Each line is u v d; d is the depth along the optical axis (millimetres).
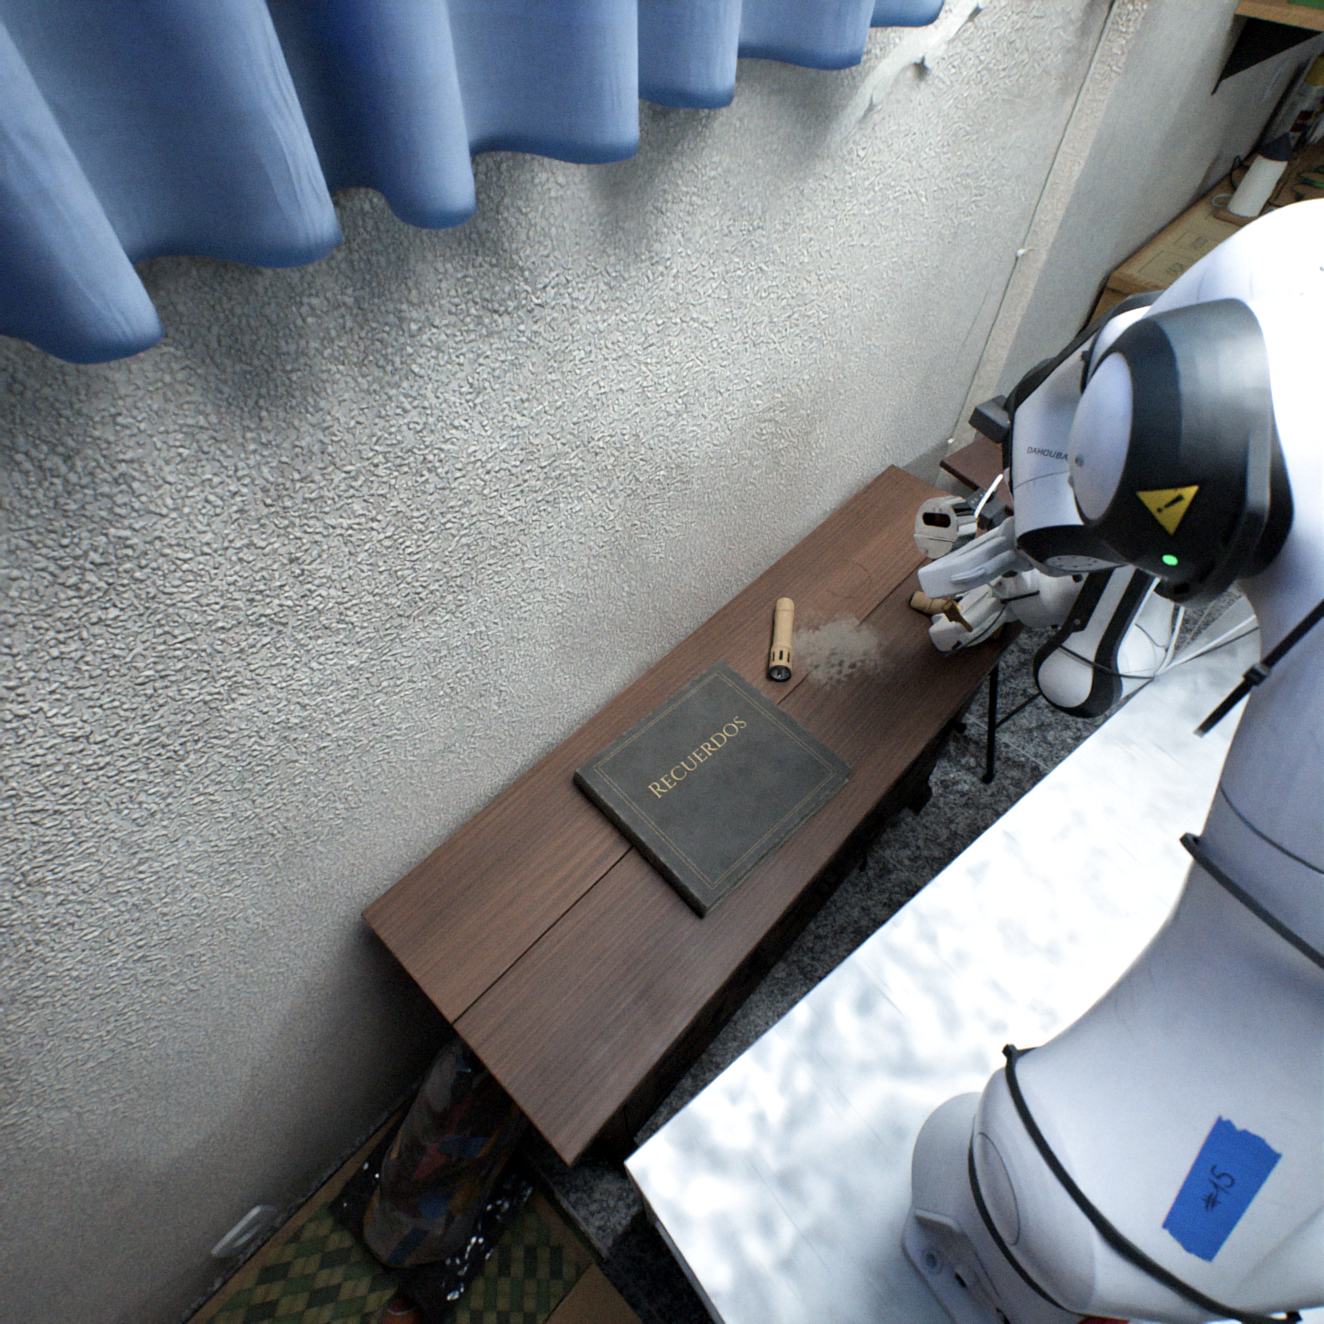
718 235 729
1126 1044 334
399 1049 1265
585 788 965
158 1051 790
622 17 397
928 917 766
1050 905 775
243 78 312
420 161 370
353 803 801
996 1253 533
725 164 683
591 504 818
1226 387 273
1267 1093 290
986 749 1809
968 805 1833
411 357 556
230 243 366
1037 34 963
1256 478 267
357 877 884
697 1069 1488
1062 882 789
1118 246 1781
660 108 596
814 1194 628
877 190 890
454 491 660
